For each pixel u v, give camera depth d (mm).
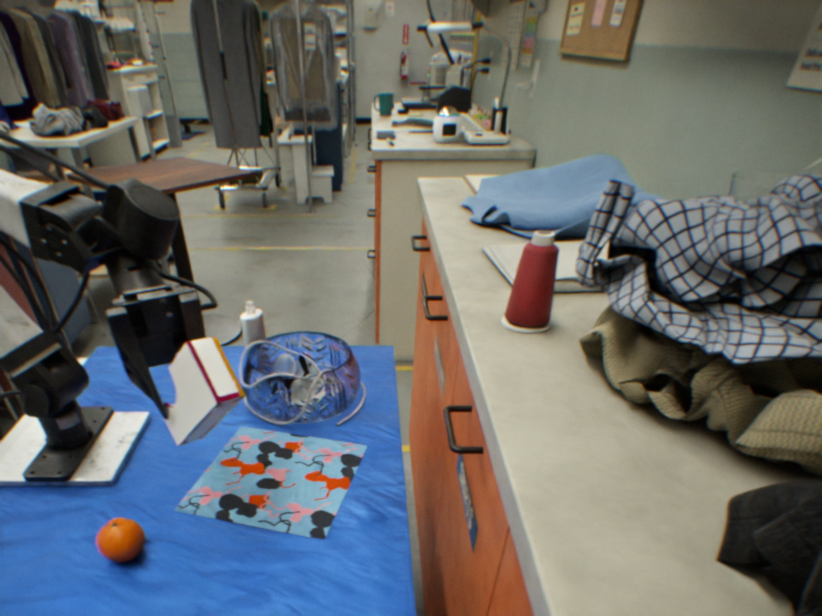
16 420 2162
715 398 480
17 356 725
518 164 2100
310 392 870
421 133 2376
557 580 381
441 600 1062
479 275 854
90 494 791
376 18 8430
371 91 9107
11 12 4417
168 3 8379
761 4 877
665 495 450
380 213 2224
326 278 3569
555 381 596
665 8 1164
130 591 654
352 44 7232
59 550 706
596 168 1143
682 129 1100
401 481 811
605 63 1463
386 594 649
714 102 998
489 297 784
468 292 799
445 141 2149
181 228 2549
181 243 2579
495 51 2761
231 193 5444
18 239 608
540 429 525
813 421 410
